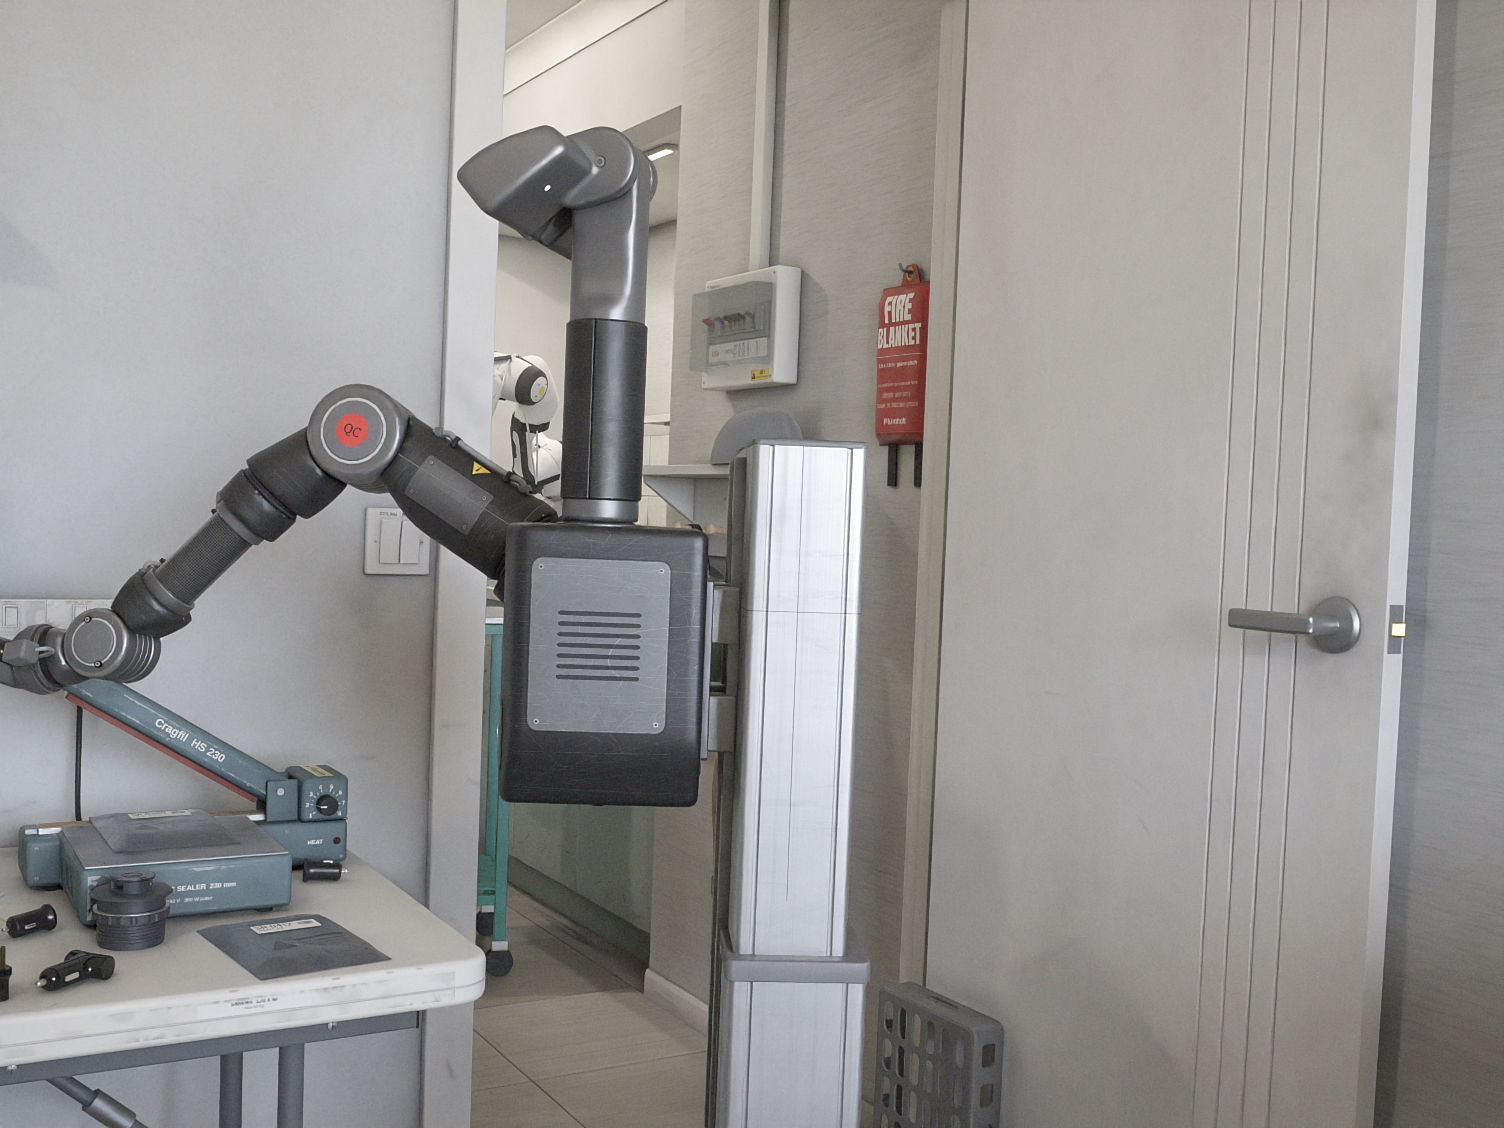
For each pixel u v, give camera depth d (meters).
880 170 2.790
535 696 1.115
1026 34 2.254
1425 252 1.815
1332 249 1.781
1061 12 2.189
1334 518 1.774
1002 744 2.281
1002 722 2.282
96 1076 1.790
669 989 3.433
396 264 1.927
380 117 1.905
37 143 1.702
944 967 2.393
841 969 1.089
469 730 1.994
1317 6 1.802
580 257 1.171
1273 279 1.855
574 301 1.171
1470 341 1.763
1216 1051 1.915
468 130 1.948
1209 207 1.945
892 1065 2.388
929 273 2.659
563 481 1.177
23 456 1.713
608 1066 3.087
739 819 1.097
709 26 3.358
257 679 1.864
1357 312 1.750
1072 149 2.166
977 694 2.333
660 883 3.503
